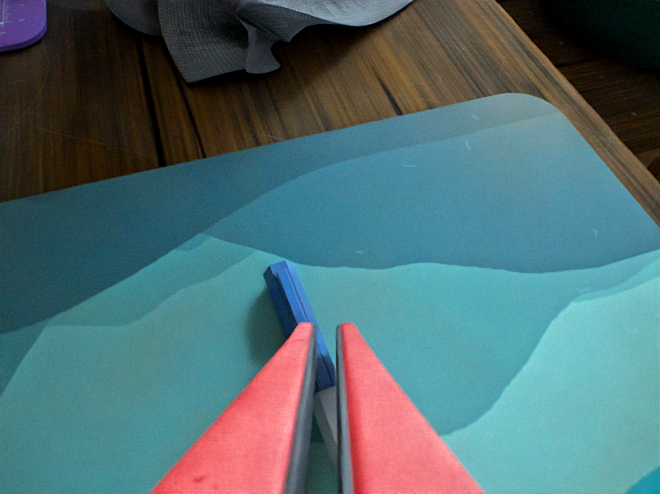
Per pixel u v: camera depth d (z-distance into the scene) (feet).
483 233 0.526
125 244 0.513
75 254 0.506
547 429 0.415
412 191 0.557
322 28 0.750
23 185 0.575
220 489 0.169
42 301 0.476
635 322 0.471
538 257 0.510
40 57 0.705
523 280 0.495
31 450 0.402
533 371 0.443
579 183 0.566
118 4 0.702
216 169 0.572
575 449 0.407
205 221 0.531
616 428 0.417
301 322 0.423
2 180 0.579
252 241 0.517
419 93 0.670
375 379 0.280
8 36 0.710
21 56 0.706
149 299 0.479
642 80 1.809
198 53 0.664
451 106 0.635
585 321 0.471
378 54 0.716
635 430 0.416
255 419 0.226
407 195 0.553
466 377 0.439
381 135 0.605
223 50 0.676
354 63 0.704
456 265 0.503
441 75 0.692
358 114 0.646
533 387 0.435
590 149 0.596
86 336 0.457
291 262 0.503
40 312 0.470
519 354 0.452
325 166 0.576
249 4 0.599
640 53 1.784
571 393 0.432
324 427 0.394
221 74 0.688
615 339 0.461
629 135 1.651
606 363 0.448
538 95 0.671
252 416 0.229
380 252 0.511
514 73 0.696
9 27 0.722
